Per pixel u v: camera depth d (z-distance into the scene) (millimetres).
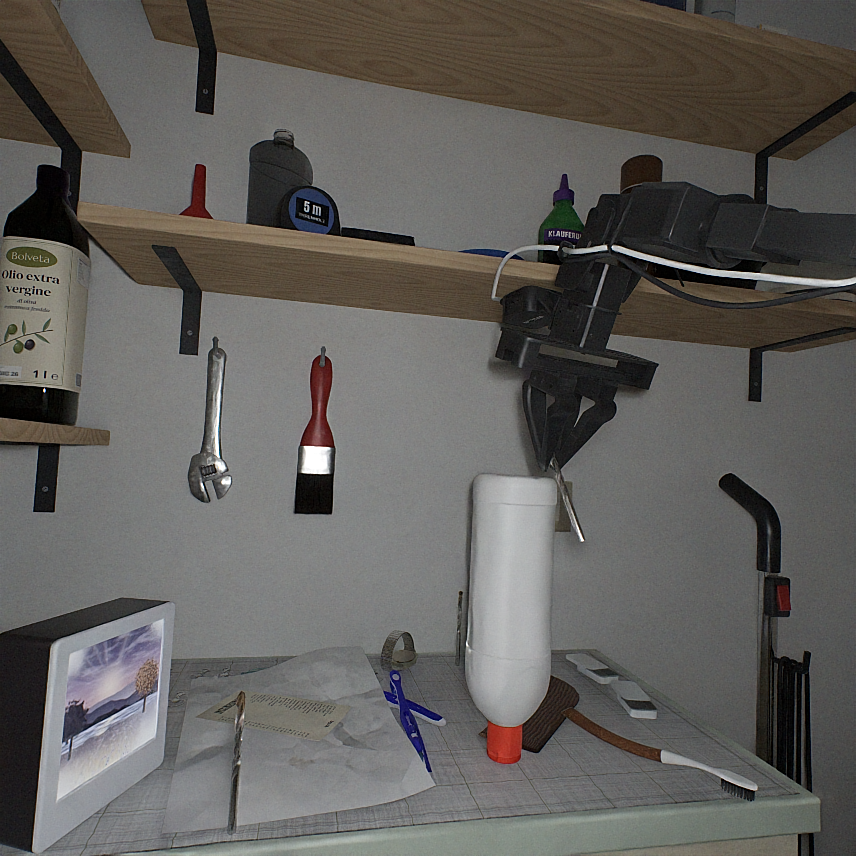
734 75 812
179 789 476
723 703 955
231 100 819
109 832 421
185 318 791
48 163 766
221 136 814
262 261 661
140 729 486
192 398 793
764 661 817
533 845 458
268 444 813
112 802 456
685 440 957
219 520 795
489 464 882
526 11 715
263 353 816
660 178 823
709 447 967
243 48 805
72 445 760
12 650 407
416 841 438
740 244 347
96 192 777
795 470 1001
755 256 355
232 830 423
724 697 956
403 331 861
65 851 400
